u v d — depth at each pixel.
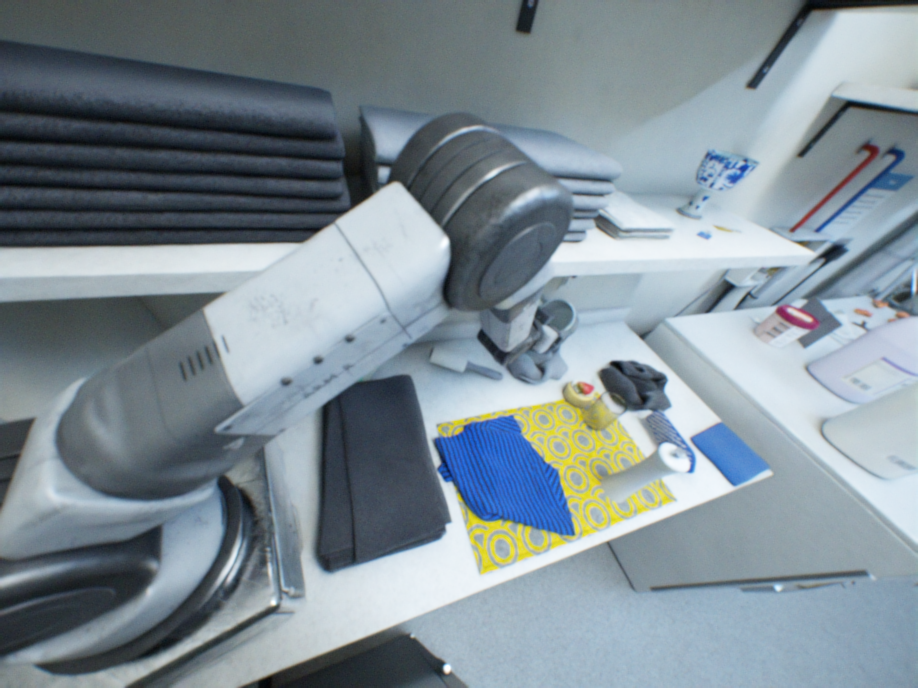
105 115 0.225
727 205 0.849
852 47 0.604
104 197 0.257
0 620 0.153
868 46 0.612
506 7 0.418
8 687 0.234
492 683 1.036
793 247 0.611
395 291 0.156
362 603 0.473
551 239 0.183
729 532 0.910
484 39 0.437
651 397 0.802
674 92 0.571
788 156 0.775
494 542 0.556
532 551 0.556
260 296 0.165
